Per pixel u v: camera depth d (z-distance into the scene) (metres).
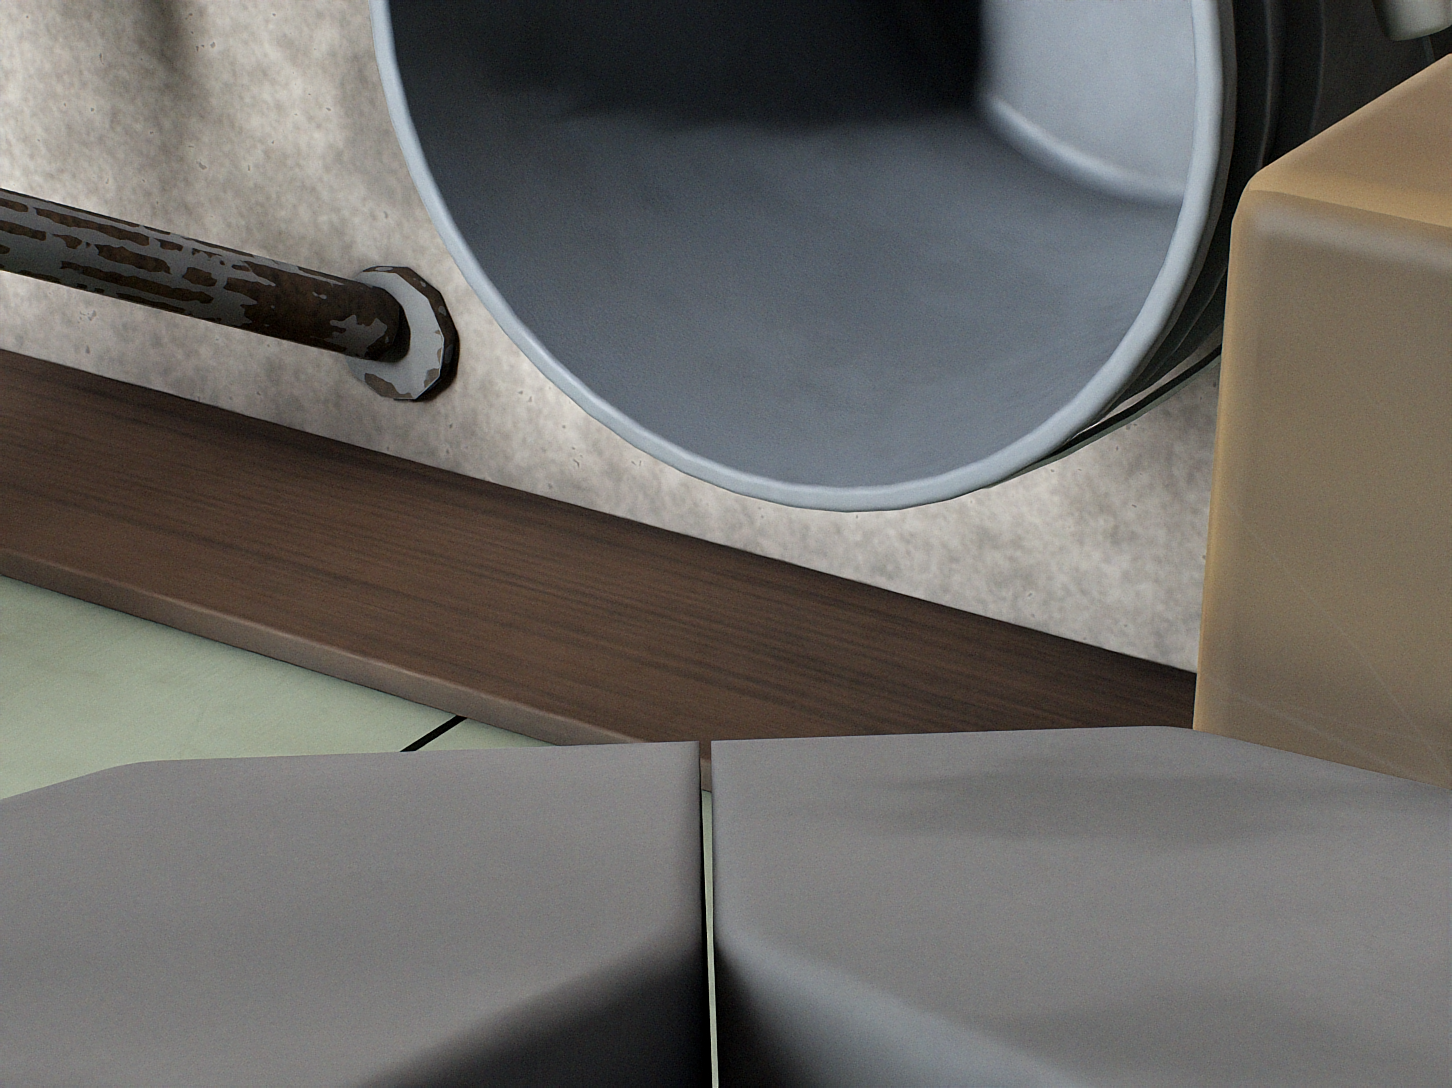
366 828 0.085
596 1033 0.069
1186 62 1.196
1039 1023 0.064
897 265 1.159
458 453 1.409
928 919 0.073
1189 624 1.271
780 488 1.044
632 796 0.088
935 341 1.123
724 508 1.354
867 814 0.084
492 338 1.383
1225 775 0.088
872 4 1.229
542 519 1.374
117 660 1.291
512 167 1.096
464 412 1.401
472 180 1.083
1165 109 1.205
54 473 1.400
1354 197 0.186
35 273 1.297
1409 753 0.192
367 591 1.317
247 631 1.295
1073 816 0.083
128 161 1.446
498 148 1.094
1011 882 0.076
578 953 0.071
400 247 1.392
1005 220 1.194
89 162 1.456
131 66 1.430
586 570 1.336
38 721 1.249
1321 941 0.070
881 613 1.310
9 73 1.463
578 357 1.075
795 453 1.059
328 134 1.392
